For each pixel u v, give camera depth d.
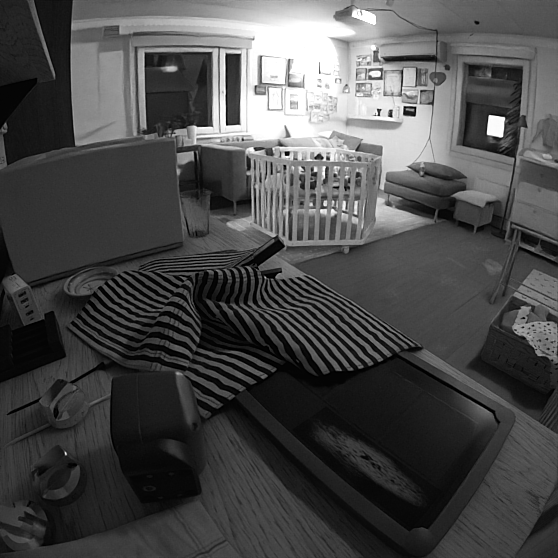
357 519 0.183
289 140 3.889
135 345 0.338
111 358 0.318
